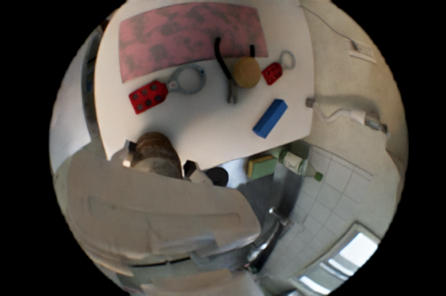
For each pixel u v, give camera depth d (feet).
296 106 1.145
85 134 0.748
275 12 0.683
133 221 0.223
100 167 0.236
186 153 0.818
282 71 0.897
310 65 1.068
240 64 0.663
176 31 0.510
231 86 0.765
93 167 0.217
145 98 0.572
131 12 0.276
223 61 0.681
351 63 0.758
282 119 1.109
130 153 0.402
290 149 1.828
